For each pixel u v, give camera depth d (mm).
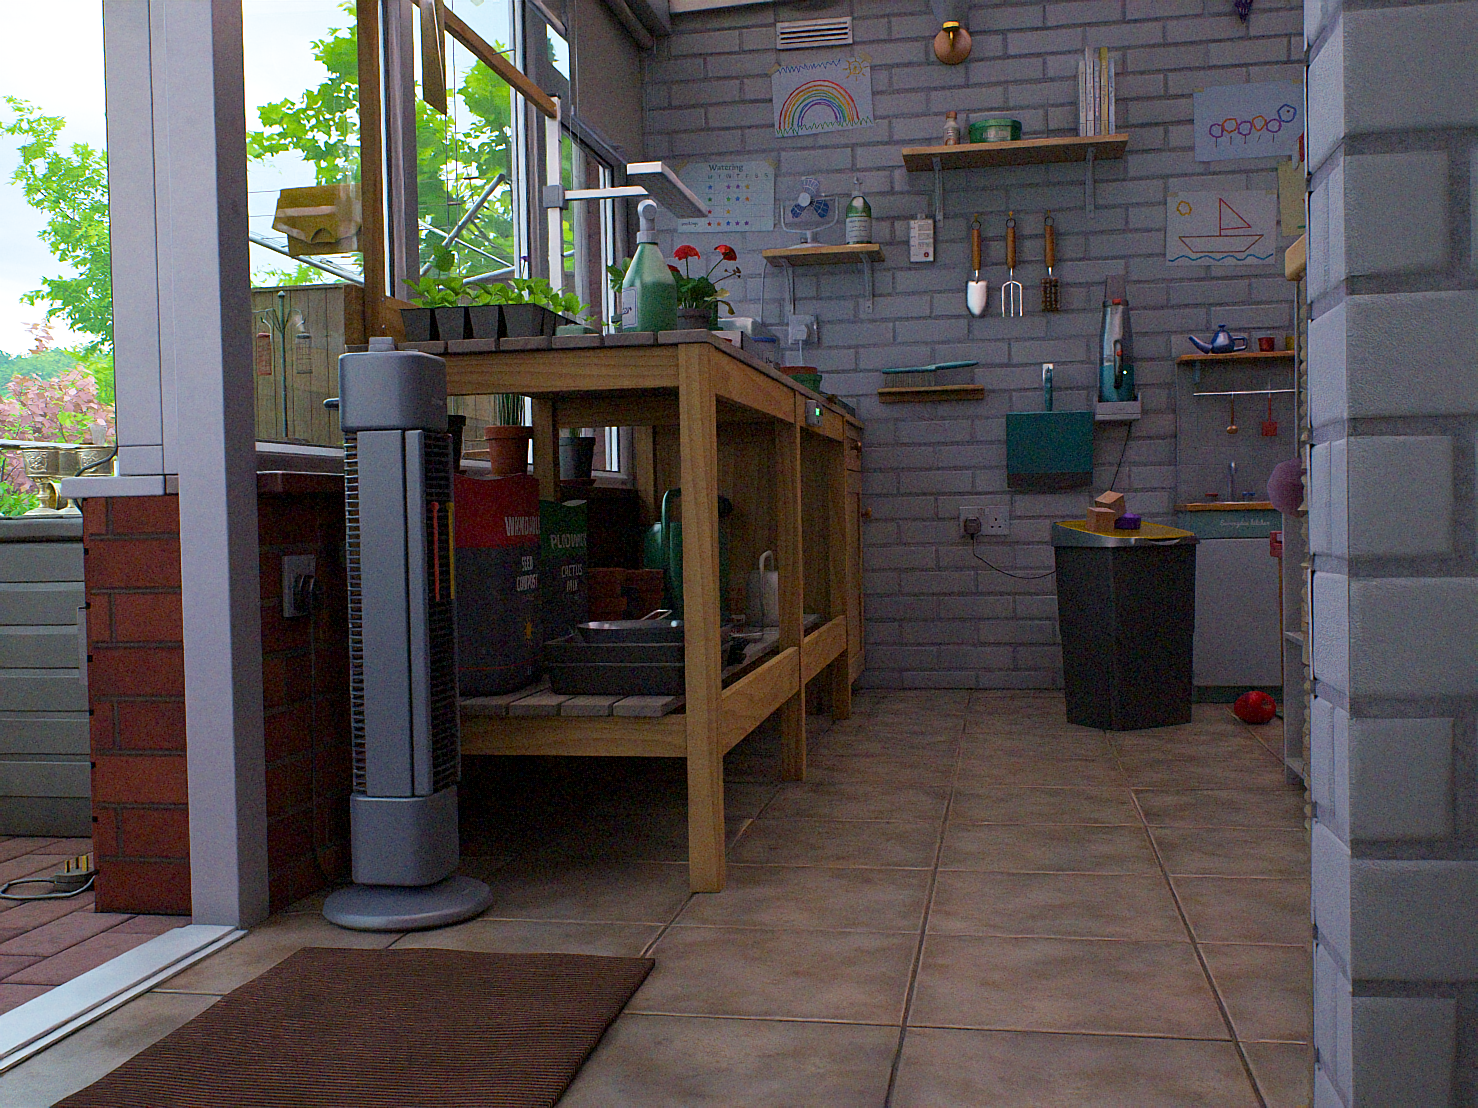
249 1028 1525
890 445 4342
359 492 1935
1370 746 771
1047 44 4219
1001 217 4259
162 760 2008
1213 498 4119
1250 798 2648
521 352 2105
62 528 2491
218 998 1653
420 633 1929
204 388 1892
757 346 2712
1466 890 765
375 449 1929
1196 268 4162
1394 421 767
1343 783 794
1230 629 3873
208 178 1882
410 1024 1536
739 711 2253
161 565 2000
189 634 1907
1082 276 4221
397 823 1939
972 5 4256
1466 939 765
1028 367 4260
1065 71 4212
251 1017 1555
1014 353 4263
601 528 3636
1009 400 4273
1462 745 766
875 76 4315
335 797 2184
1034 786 2804
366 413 1929
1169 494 4197
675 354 2063
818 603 3818
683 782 2918
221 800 1906
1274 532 3152
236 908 1907
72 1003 1611
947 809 2619
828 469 3728
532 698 2162
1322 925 853
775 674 2602
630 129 4244
